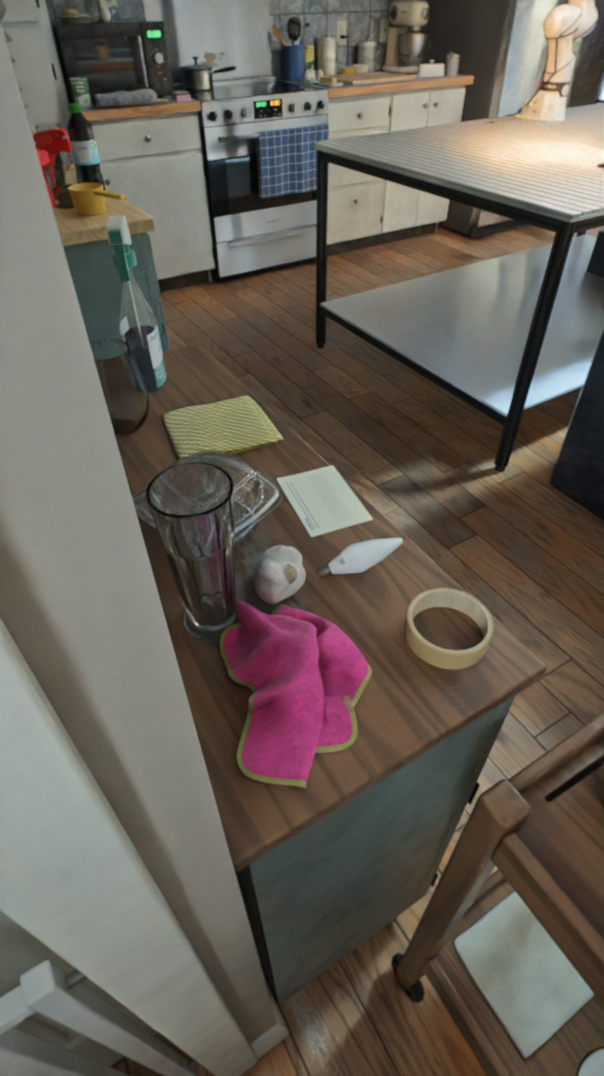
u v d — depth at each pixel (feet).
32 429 0.491
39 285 0.430
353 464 7.098
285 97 10.082
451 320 8.361
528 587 5.587
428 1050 3.150
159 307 5.187
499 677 1.844
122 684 0.751
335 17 11.653
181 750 0.923
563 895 1.500
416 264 12.316
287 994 3.056
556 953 2.719
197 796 1.045
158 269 10.776
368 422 7.791
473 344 7.778
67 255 4.483
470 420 7.786
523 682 1.835
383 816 1.995
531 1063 2.455
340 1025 3.233
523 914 2.837
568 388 6.877
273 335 9.844
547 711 4.622
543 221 5.283
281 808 1.557
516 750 4.388
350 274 11.937
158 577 2.187
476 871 1.835
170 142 9.667
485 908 2.873
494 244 13.207
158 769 0.921
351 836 1.937
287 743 1.668
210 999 1.766
